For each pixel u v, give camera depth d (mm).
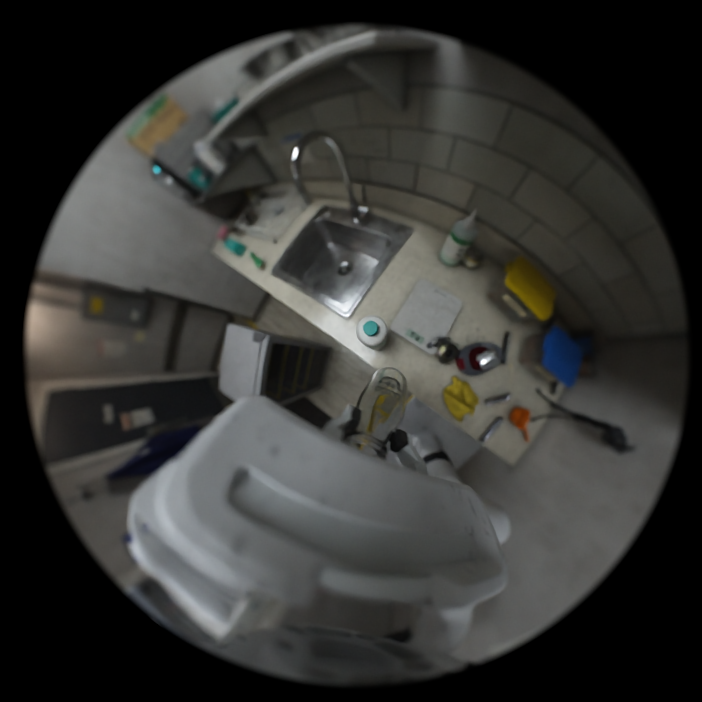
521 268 236
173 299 707
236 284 1189
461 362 370
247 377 654
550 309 215
